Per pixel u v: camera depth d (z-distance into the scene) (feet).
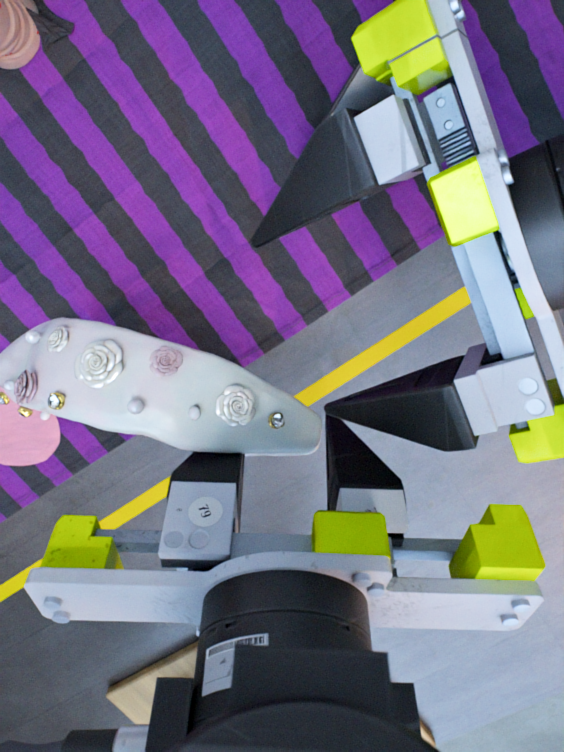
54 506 1.402
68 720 1.689
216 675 0.467
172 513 0.586
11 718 1.690
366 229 1.134
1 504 1.399
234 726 0.236
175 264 1.167
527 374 0.599
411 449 1.323
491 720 1.655
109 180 1.108
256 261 1.162
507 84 1.032
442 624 0.603
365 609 0.540
